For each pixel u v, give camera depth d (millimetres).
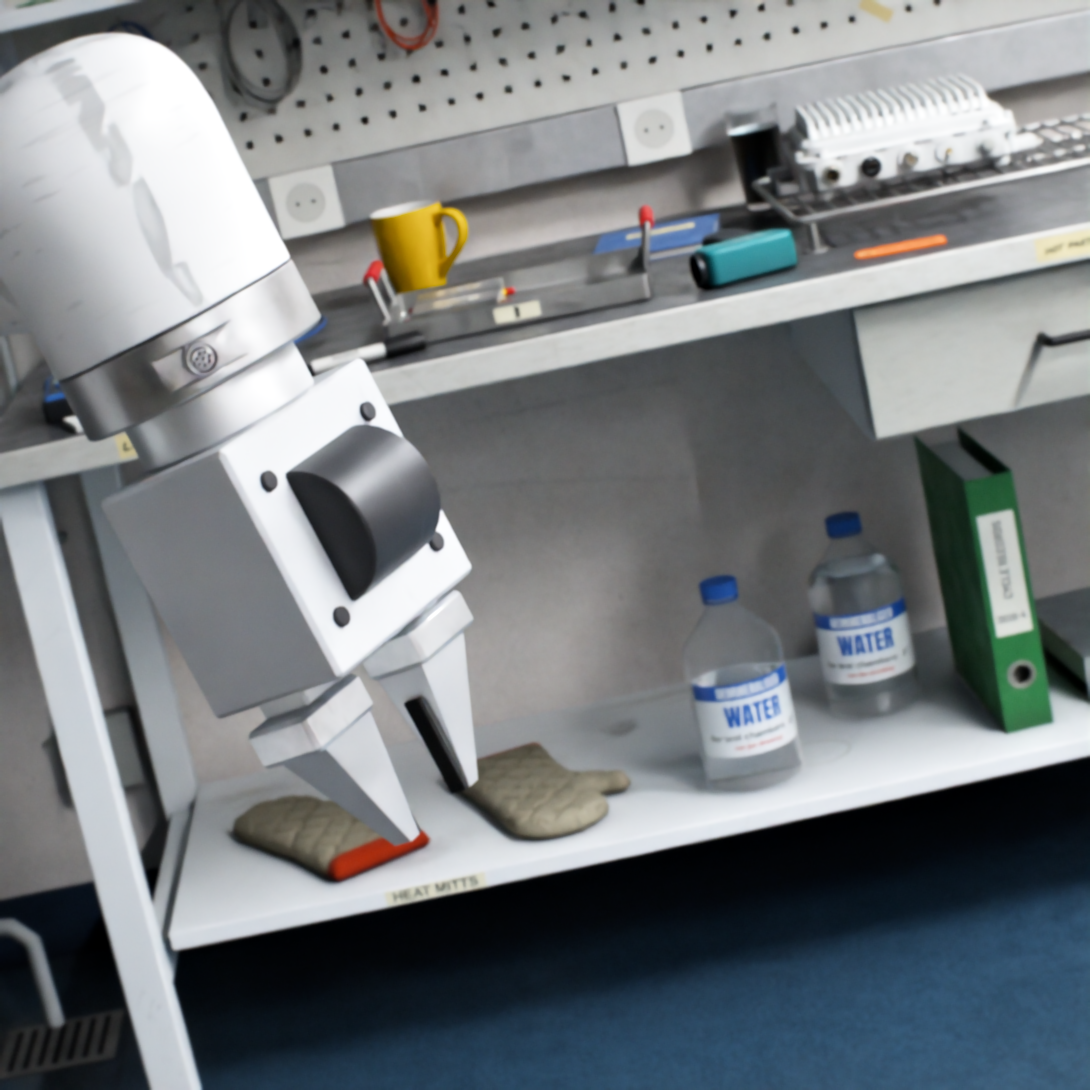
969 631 3581
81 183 804
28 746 3988
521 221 3857
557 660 3994
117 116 807
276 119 3742
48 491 3910
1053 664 3684
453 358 3124
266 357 823
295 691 835
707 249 3186
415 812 3656
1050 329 3171
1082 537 3988
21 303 831
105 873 3268
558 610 3978
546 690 4003
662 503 3951
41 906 4037
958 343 3170
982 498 3409
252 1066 3537
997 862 3679
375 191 3760
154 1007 3307
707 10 3735
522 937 3776
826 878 3753
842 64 3749
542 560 3961
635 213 3861
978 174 3311
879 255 3174
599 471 3937
